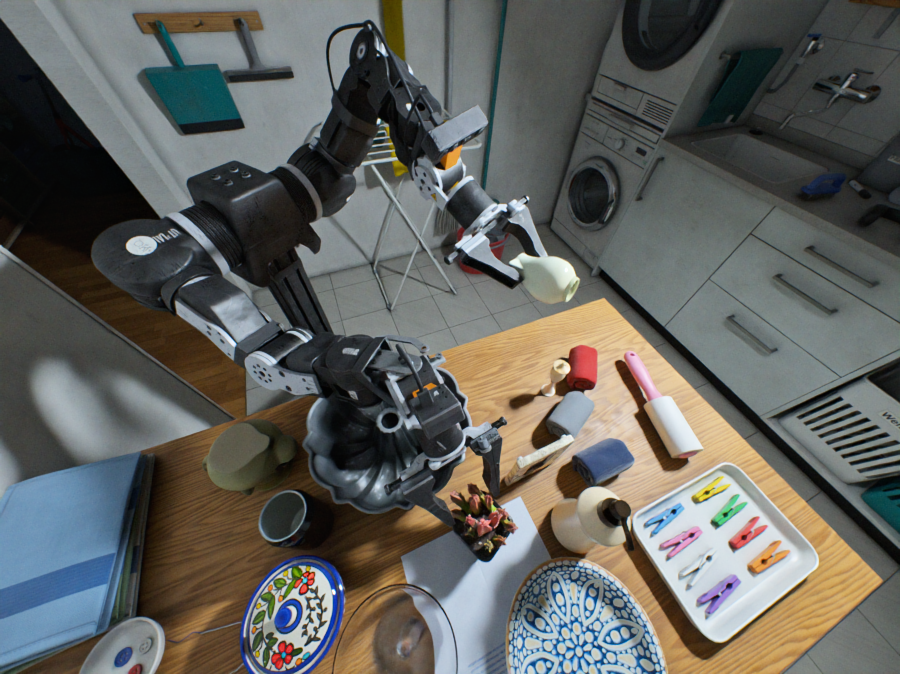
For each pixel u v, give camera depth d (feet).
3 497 1.458
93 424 2.228
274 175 1.673
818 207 3.710
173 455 1.768
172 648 1.297
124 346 2.733
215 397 5.143
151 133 4.283
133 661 1.254
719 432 1.947
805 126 4.793
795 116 4.236
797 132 4.858
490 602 1.416
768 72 4.492
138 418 2.637
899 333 3.320
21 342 1.935
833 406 4.050
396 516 1.615
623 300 6.829
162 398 2.993
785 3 4.023
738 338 4.778
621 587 1.384
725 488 1.706
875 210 3.308
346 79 1.601
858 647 3.510
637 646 1.308
